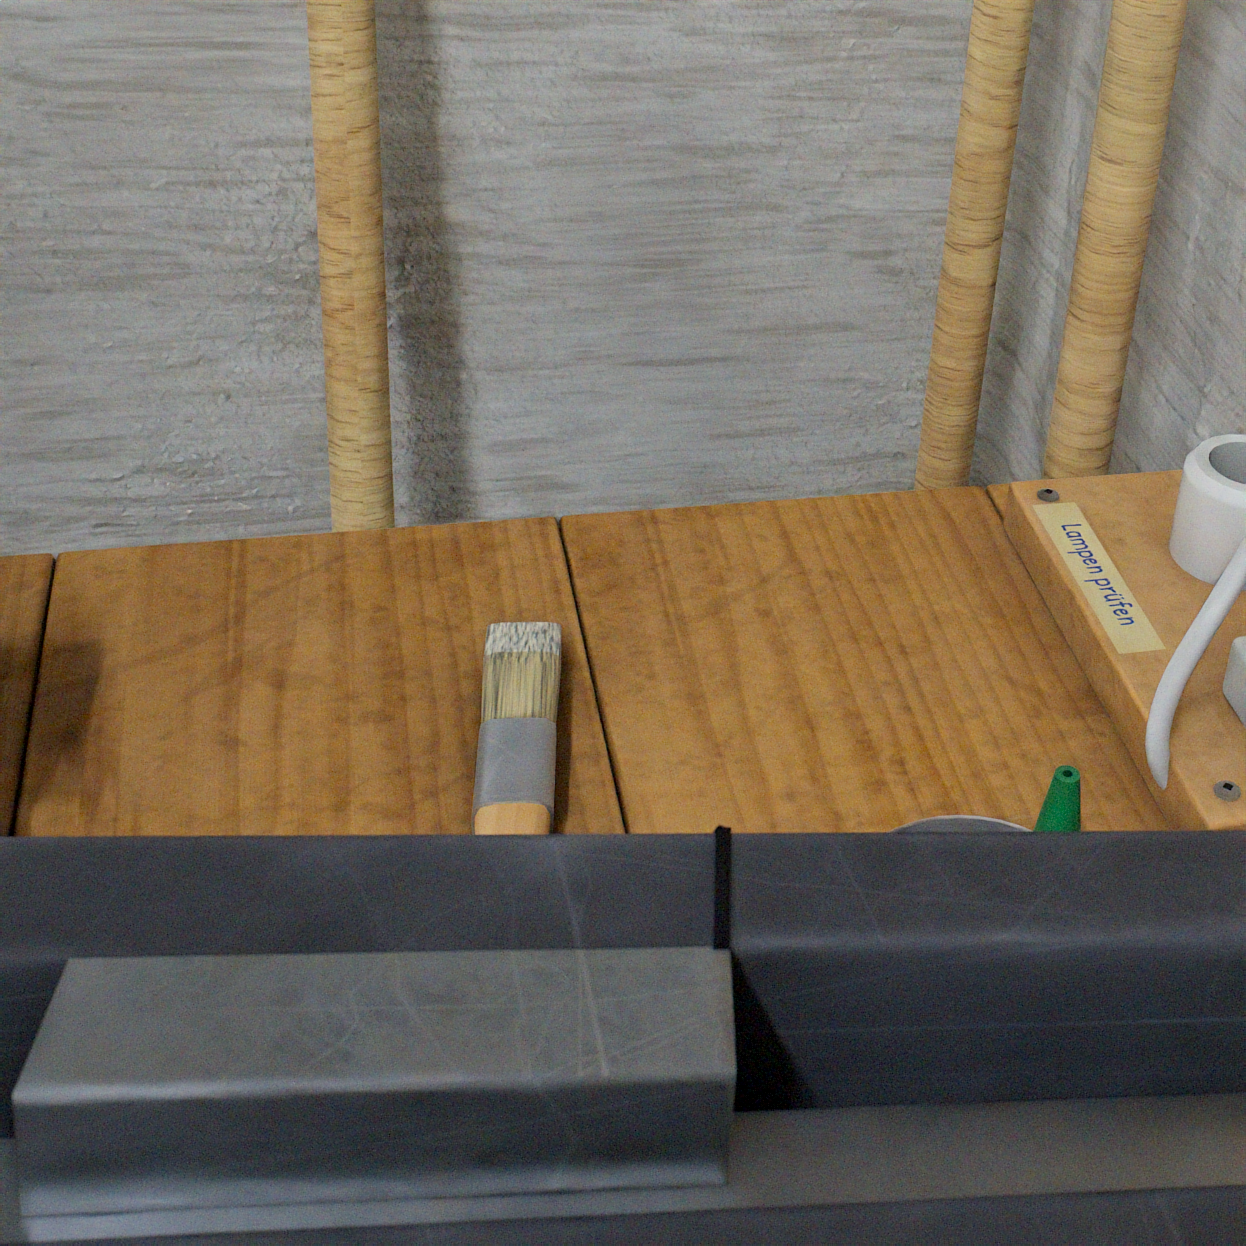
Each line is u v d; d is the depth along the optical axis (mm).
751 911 74
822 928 73
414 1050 65
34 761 529
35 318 1002
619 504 1173
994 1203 68
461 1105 64
